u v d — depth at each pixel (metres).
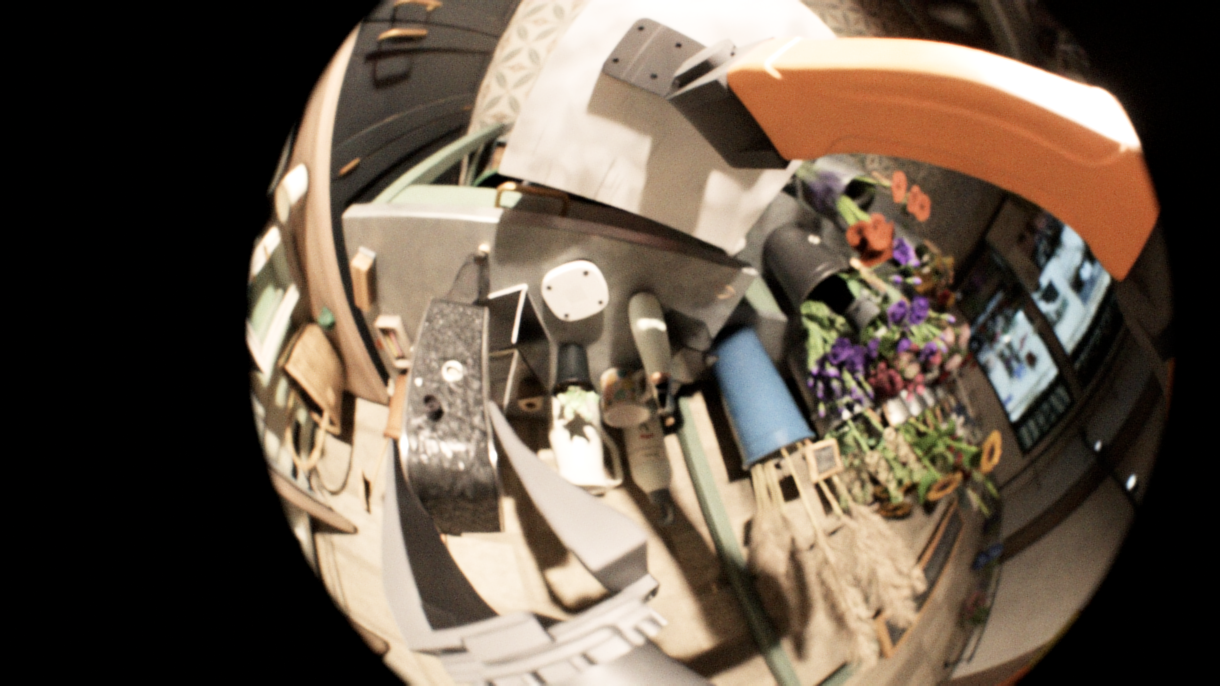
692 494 0.654
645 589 0.079
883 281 1.167
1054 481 0.747
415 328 0.275
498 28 0.237
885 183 0.659
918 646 0.290
